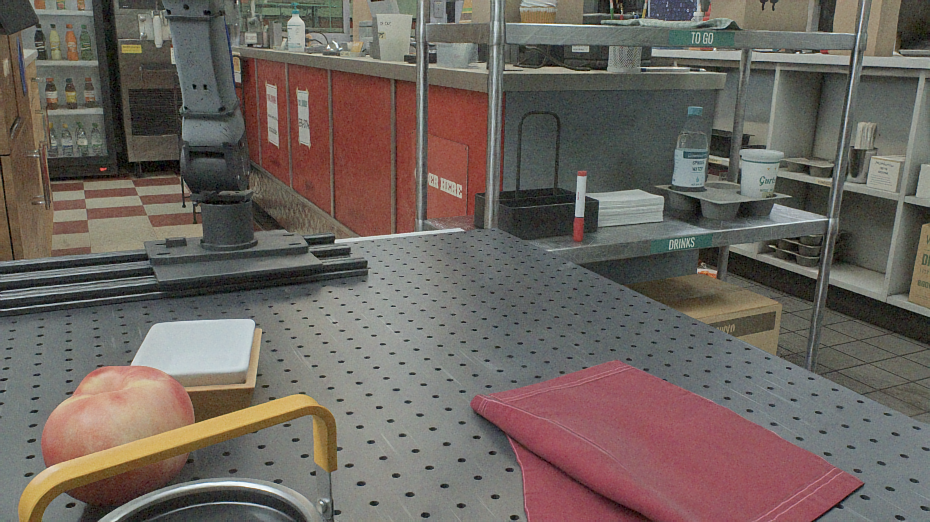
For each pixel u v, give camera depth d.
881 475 0.554
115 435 0.462
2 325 0.800
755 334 1.800
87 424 0.462
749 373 0.721
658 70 2.006
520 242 1.170
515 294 0.931
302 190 3.424
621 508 0.504
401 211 2.376
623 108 1.920
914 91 2.902
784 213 1.809
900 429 0.622
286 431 0.598
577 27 1.359
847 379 2.433
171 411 0.496
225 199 0.949
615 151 1.942
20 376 0.683
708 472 0.548
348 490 0.522
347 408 0.637
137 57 5.254
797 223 1.724
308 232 3.396
